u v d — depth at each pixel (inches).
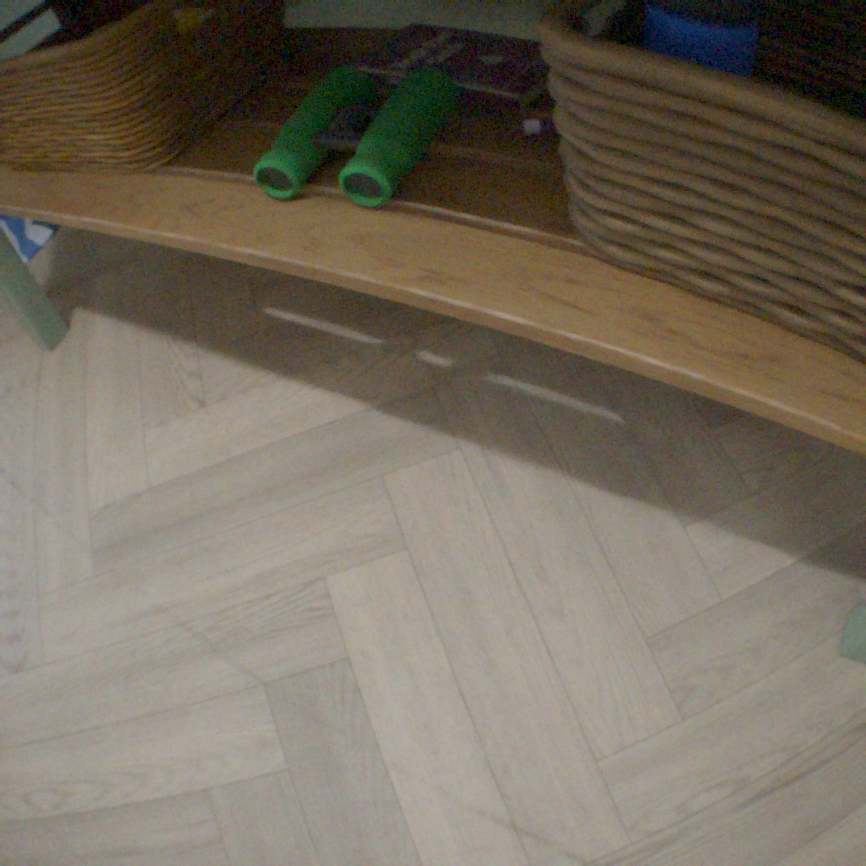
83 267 39.30
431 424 29.64
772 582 24.05
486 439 28.95
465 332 32.26
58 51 16.59
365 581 26.04
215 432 30.64
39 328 33.66
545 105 21.65
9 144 23.22
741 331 15.40
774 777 19.94
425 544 26.65
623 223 15.32
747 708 21.57
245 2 21.56
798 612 23.21
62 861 19.96
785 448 27.13
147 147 21.36
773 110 10.17
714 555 25.01
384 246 18.12
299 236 18.80
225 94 23.42
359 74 20.57
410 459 28.80
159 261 38.23
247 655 24.75
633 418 28.77
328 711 23.34
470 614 24.92
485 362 31.17
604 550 25.71
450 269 17.35
